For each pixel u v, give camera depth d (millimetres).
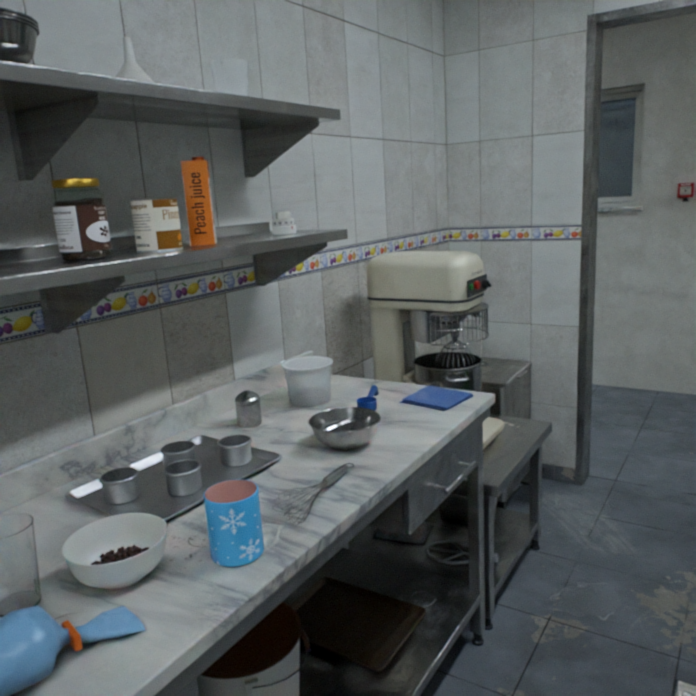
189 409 1805
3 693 812
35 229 1415
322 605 2068
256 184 2020
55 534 1261
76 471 1512
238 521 1089
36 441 1455
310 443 1647
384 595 2074
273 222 1796
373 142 2600
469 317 3339
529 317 3168
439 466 1684
